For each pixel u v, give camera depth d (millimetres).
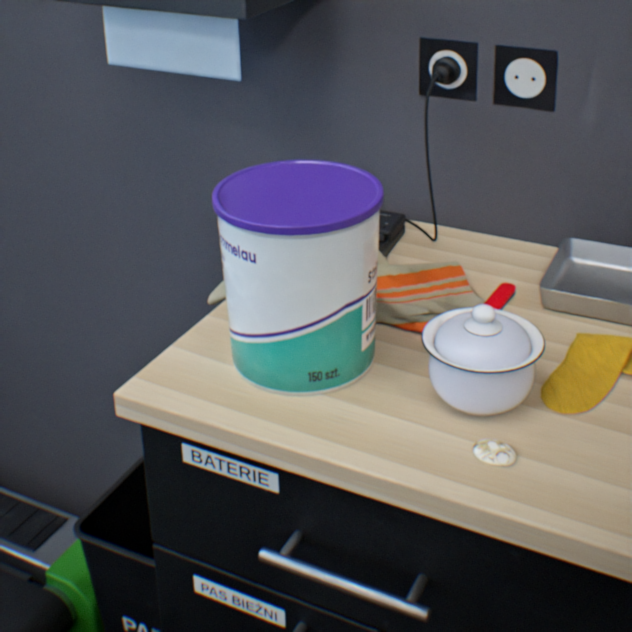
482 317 922
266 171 1025
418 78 1277
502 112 1239
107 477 1837
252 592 1014
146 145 1528
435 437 905
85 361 1759
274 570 988
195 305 1591
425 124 1206
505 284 1154
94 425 1805
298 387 964
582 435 903
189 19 1198
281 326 940
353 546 926
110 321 1695
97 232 1639
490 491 835
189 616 1074
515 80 1217
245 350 976
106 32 1265
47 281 1736
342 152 1367
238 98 1419
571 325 1082
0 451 1966
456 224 1322
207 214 1517
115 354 1716
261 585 1007
